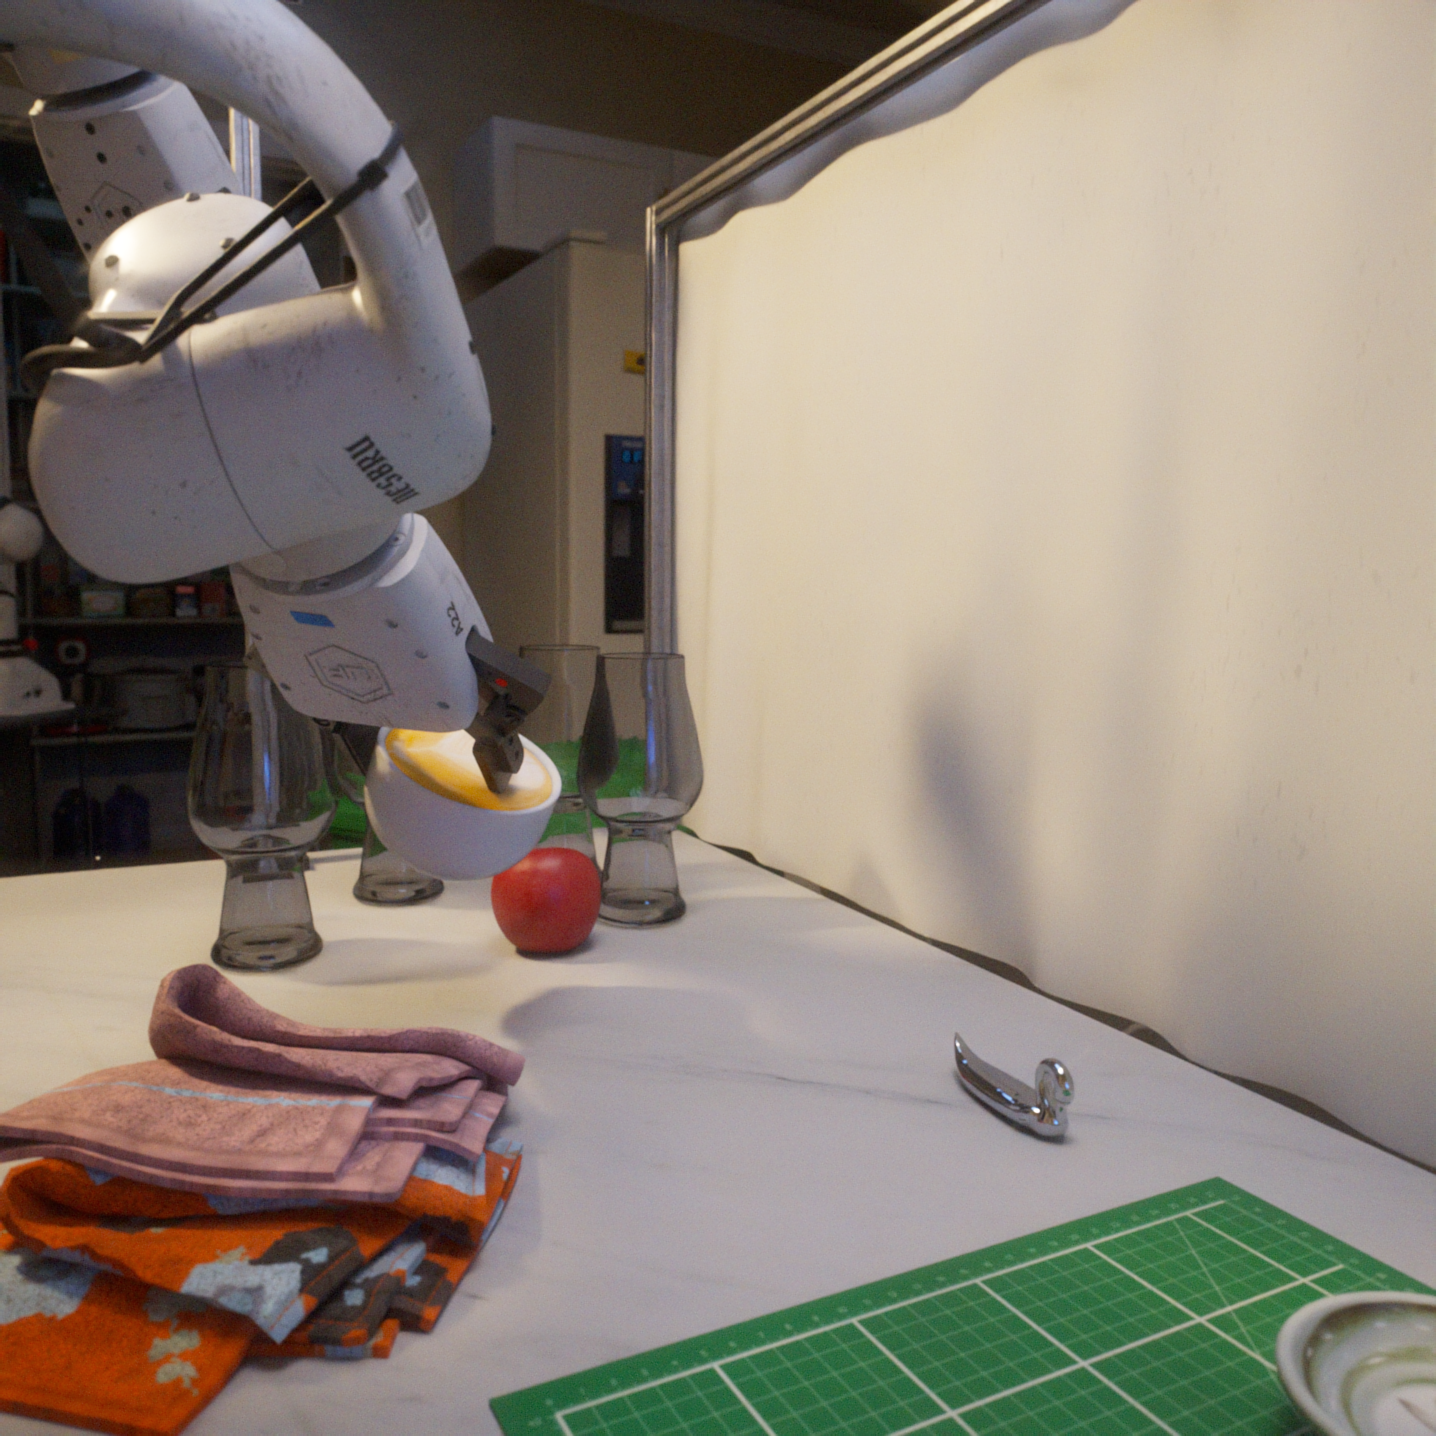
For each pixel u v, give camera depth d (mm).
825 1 3432
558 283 2556
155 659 4806
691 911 888
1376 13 515
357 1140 436
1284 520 565
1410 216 510
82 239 728
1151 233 633
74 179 697
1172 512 637
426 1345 386
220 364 374
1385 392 522
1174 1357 380
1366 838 539
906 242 833
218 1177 414
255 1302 375
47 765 4667
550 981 732
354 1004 690
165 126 665
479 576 3099
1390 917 528
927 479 820
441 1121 450
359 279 384
